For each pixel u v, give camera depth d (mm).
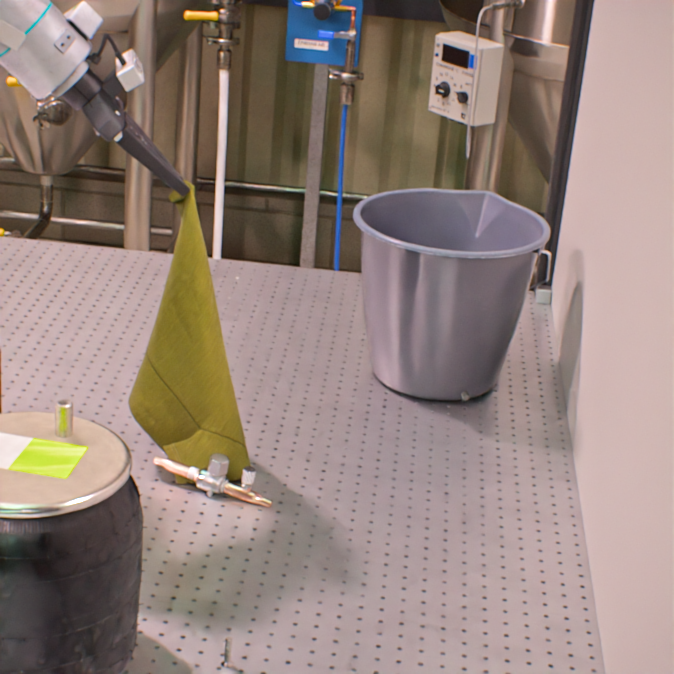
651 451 1536
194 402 1989
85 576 1481
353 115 5271
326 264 5356
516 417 2280
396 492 2032
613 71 2179
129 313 2537
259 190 5350
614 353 1870
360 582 1816
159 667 1627
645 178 1768
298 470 2068
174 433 2017
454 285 2183
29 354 2351
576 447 2148
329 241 5320
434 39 5111
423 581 1830
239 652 1664
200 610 1734
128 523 1525
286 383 2327
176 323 1955
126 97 4286
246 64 5233
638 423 1634
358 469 2084
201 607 1740
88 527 1478
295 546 1882
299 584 1801
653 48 1814
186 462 2009
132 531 1533
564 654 1710
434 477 2081
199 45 4673
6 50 1762
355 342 2499
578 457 2114
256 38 5169
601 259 2091
